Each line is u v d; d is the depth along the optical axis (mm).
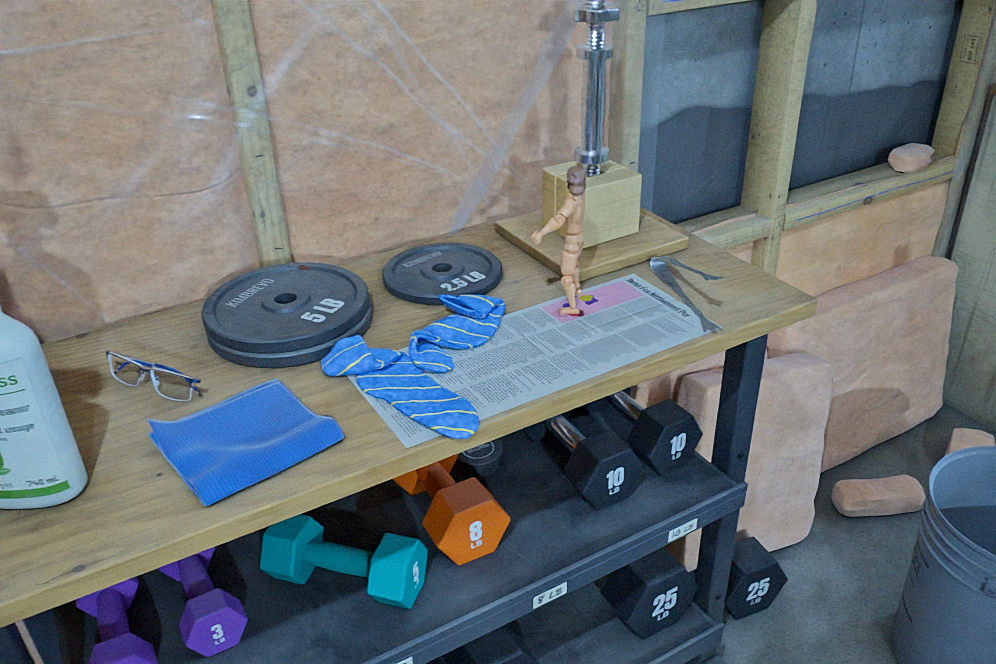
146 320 1072
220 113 1064
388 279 1119
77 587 710
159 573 1119
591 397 935
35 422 731
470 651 1223
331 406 904
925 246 2006
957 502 1500
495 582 1093
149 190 1043
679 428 1228
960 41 1856
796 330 1748
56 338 1071
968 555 1281
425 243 1242
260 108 1072
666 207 1677
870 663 1517
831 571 1706
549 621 1409
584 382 929
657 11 1317
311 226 1195
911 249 1981
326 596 1080
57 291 1042
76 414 903
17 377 706
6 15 894
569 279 1038
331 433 841
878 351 1910
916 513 1838
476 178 1288
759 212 1699
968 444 1936
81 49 943
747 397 1194
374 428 869
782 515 1712
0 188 965
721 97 1627
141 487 800
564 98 1312
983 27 1803
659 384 1581
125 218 1044
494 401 903
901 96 1893
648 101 1541
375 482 829
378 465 822
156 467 825
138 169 1025
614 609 1350
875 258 1920
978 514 1515
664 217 1687
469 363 967
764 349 1164
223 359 989
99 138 991
